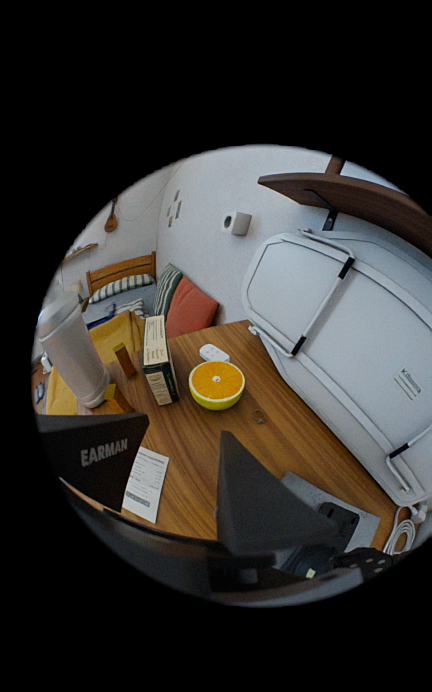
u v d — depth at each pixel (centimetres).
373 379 18.4
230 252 37.6
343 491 18.4
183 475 15.5
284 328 26.6
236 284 41.5
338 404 22.9
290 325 25.6
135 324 59.9
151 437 17.1
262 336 30.4
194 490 14.7
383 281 13.6
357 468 21.5
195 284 62.4
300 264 21.1
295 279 22.6
